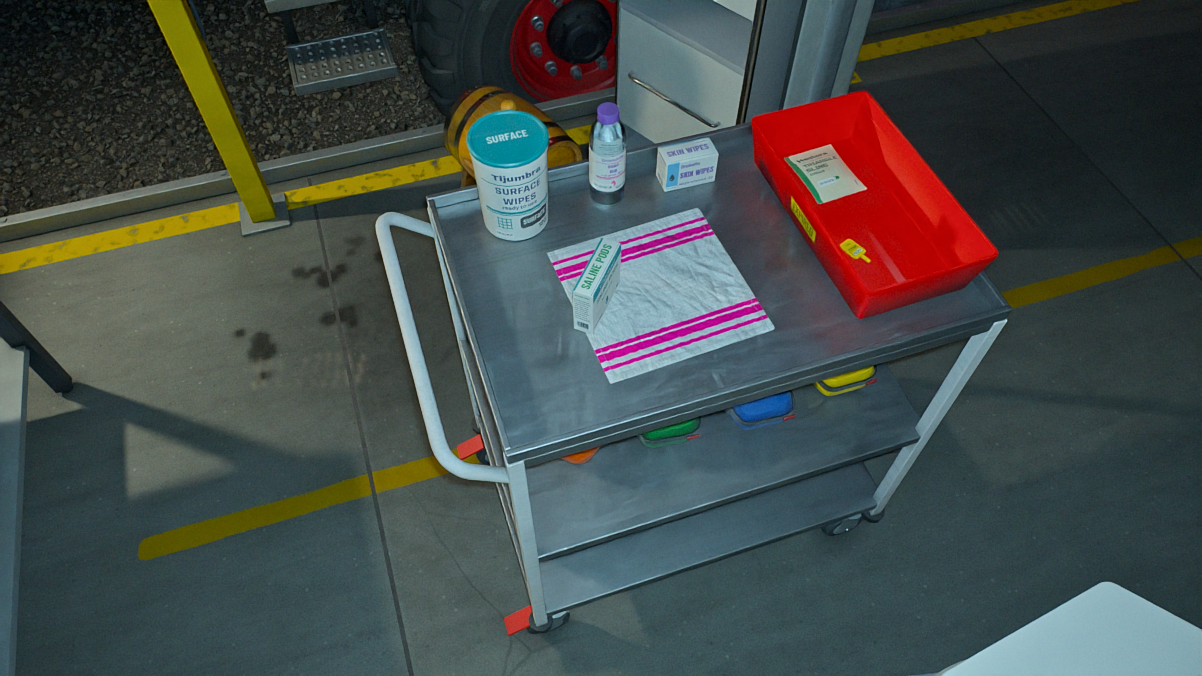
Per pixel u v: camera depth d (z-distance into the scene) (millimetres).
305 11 4004
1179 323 2399
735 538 1817
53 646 1875
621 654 1875
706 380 1254
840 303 1336
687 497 1542
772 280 1361
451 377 2278
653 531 1824
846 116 1510
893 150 1447
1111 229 2599
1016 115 2889
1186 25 3181
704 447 1599
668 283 1355
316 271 2480
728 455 1590
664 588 1959
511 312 1321
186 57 2098
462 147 2416
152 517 2047
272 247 2531
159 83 3696
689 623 1915
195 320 2378
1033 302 2437
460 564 1987
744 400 1251
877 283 1354
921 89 2962
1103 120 2879
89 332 2352
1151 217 2628
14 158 3436
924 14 3144
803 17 1878
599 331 1301
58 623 1903
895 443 1607
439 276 2474
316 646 1880
